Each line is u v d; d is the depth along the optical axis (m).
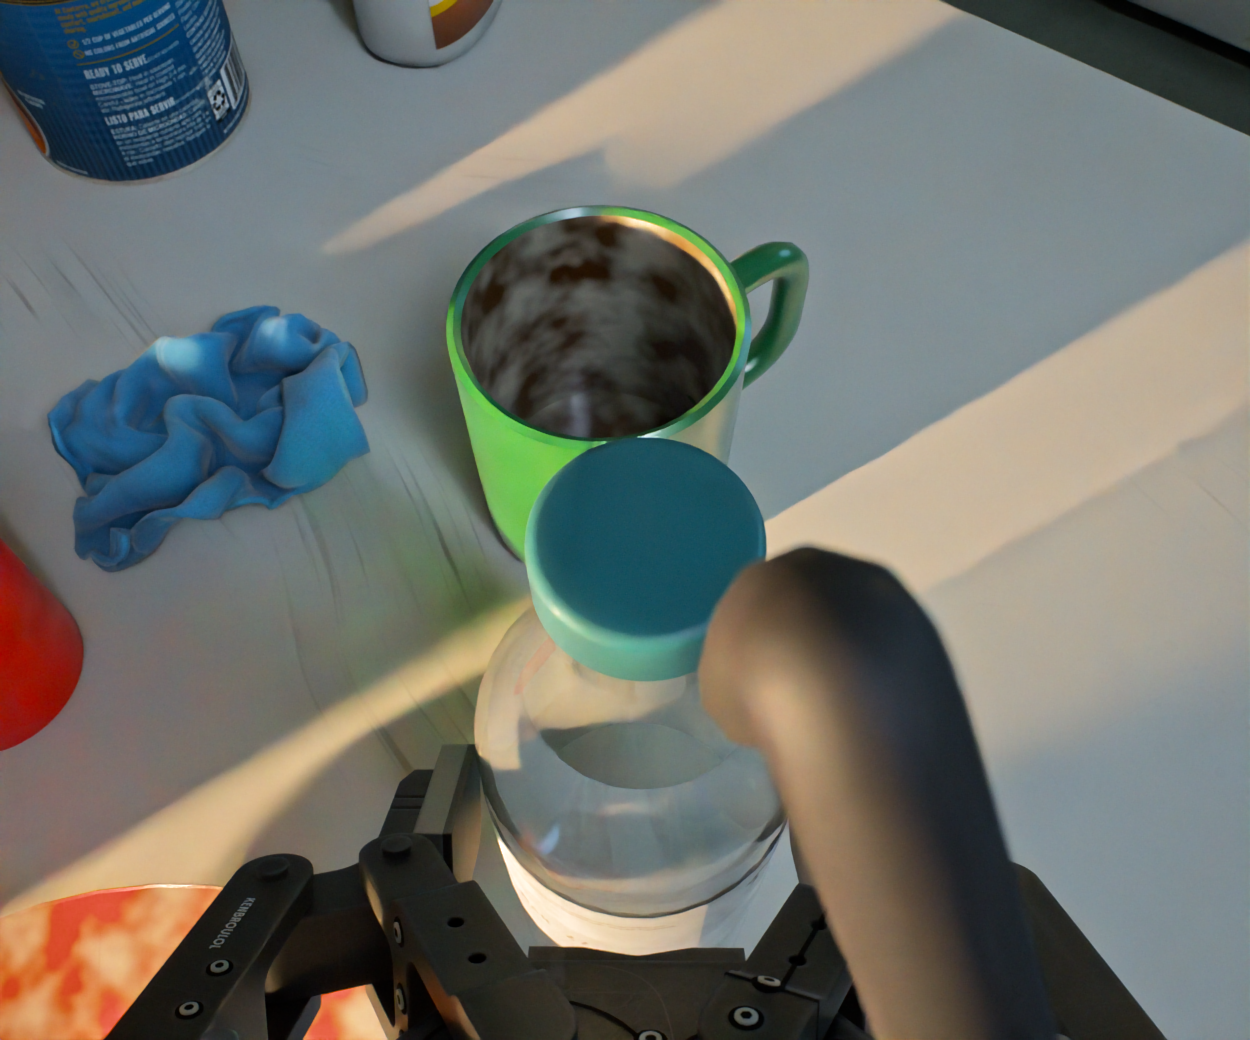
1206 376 0.445
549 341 0.404
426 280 0.467
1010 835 0.367
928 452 0.430
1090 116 0.507
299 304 0.462
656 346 0.407
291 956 0.195
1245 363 0.448
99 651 0.395
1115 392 0.442
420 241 0.476
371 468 0.428
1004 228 0.479
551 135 0.503
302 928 0.194
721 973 0.174
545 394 0.427
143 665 0.393
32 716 0.373
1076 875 0.361
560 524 0.173
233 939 0.180
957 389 0.443
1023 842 0.366
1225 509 0.419
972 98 0.512
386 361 0.449
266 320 0.433
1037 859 0.364
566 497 0.175
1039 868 0.362
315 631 0.398
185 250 0.474
